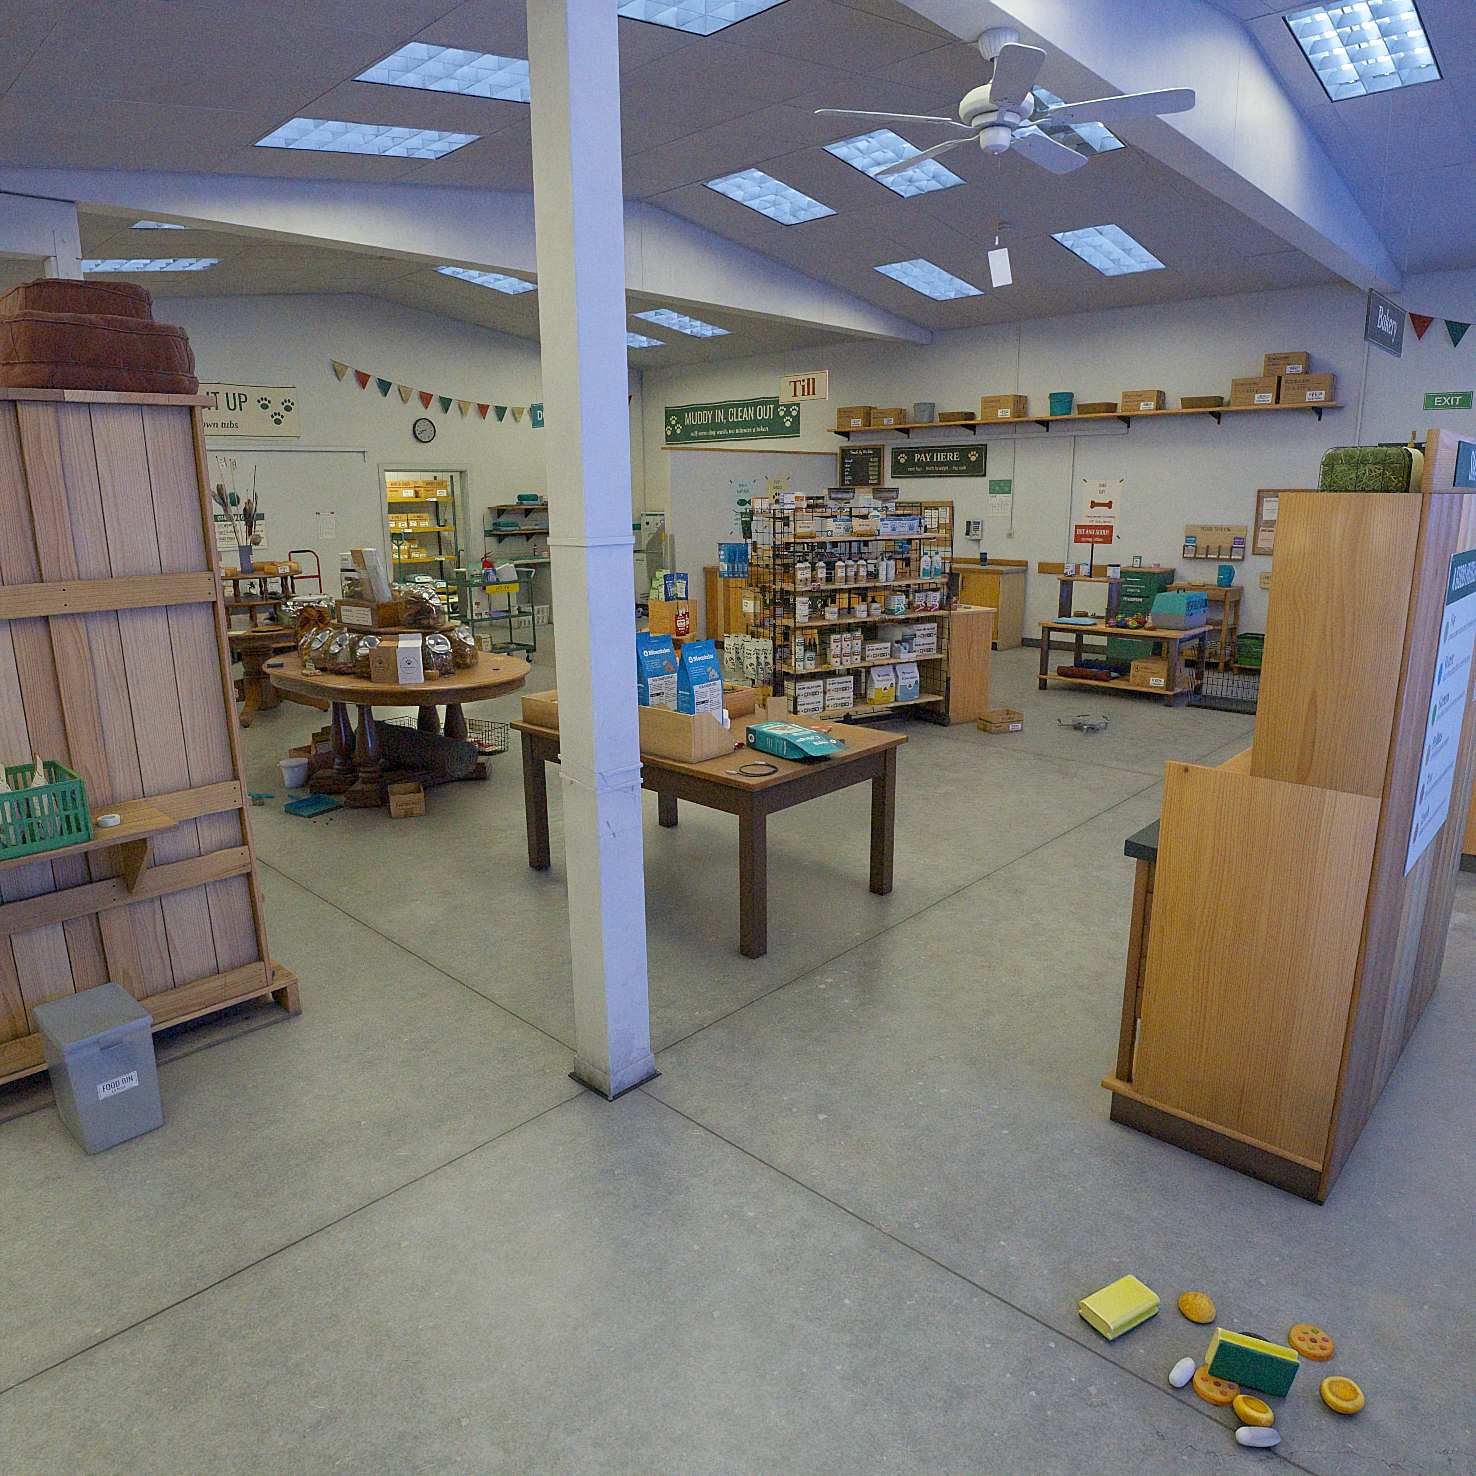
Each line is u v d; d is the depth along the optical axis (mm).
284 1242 2343
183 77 4292
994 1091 2933
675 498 10883
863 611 7003
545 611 13702
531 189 7403
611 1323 2110
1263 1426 1800
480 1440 1835
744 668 6935
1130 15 4155
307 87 4636
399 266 10220
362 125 5485
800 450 13137
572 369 2481
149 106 4595
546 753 4523
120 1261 2272
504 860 4862
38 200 5331
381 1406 1905
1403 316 5977
